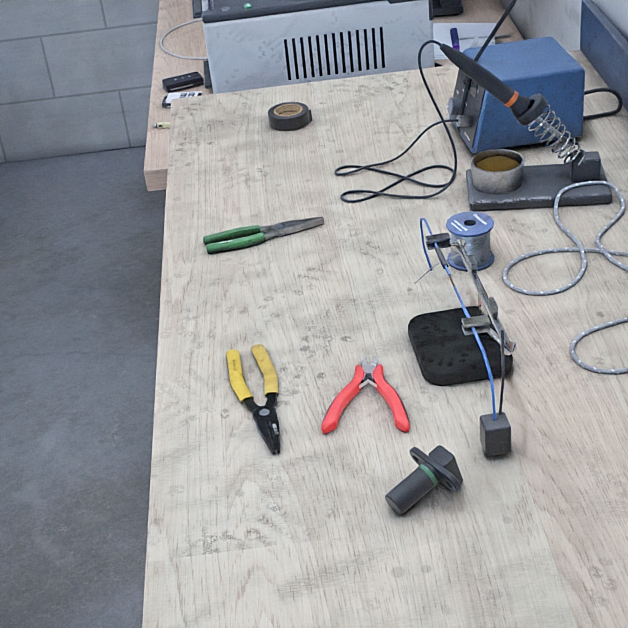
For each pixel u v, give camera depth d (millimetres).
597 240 1308
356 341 1198
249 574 942
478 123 1488
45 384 2723
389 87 1732
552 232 1341
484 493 994
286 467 1046
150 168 1899
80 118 3694
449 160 1517
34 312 2991
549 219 1367
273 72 1885
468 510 979
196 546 974
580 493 983
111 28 3539
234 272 1334
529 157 1502
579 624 868
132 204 3437
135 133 3738
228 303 1281
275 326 1235
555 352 1150
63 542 2278
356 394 1124
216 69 1871
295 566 944
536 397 1095
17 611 2139
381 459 1043
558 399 1089
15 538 2300
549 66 1478
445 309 1231
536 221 1366
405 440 1061
